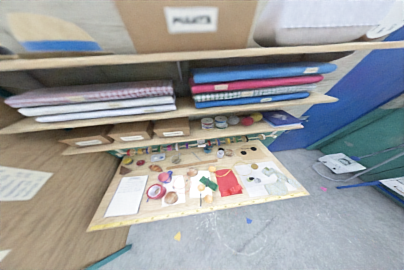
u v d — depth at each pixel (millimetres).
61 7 321
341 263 911
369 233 1046
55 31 255
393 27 456
